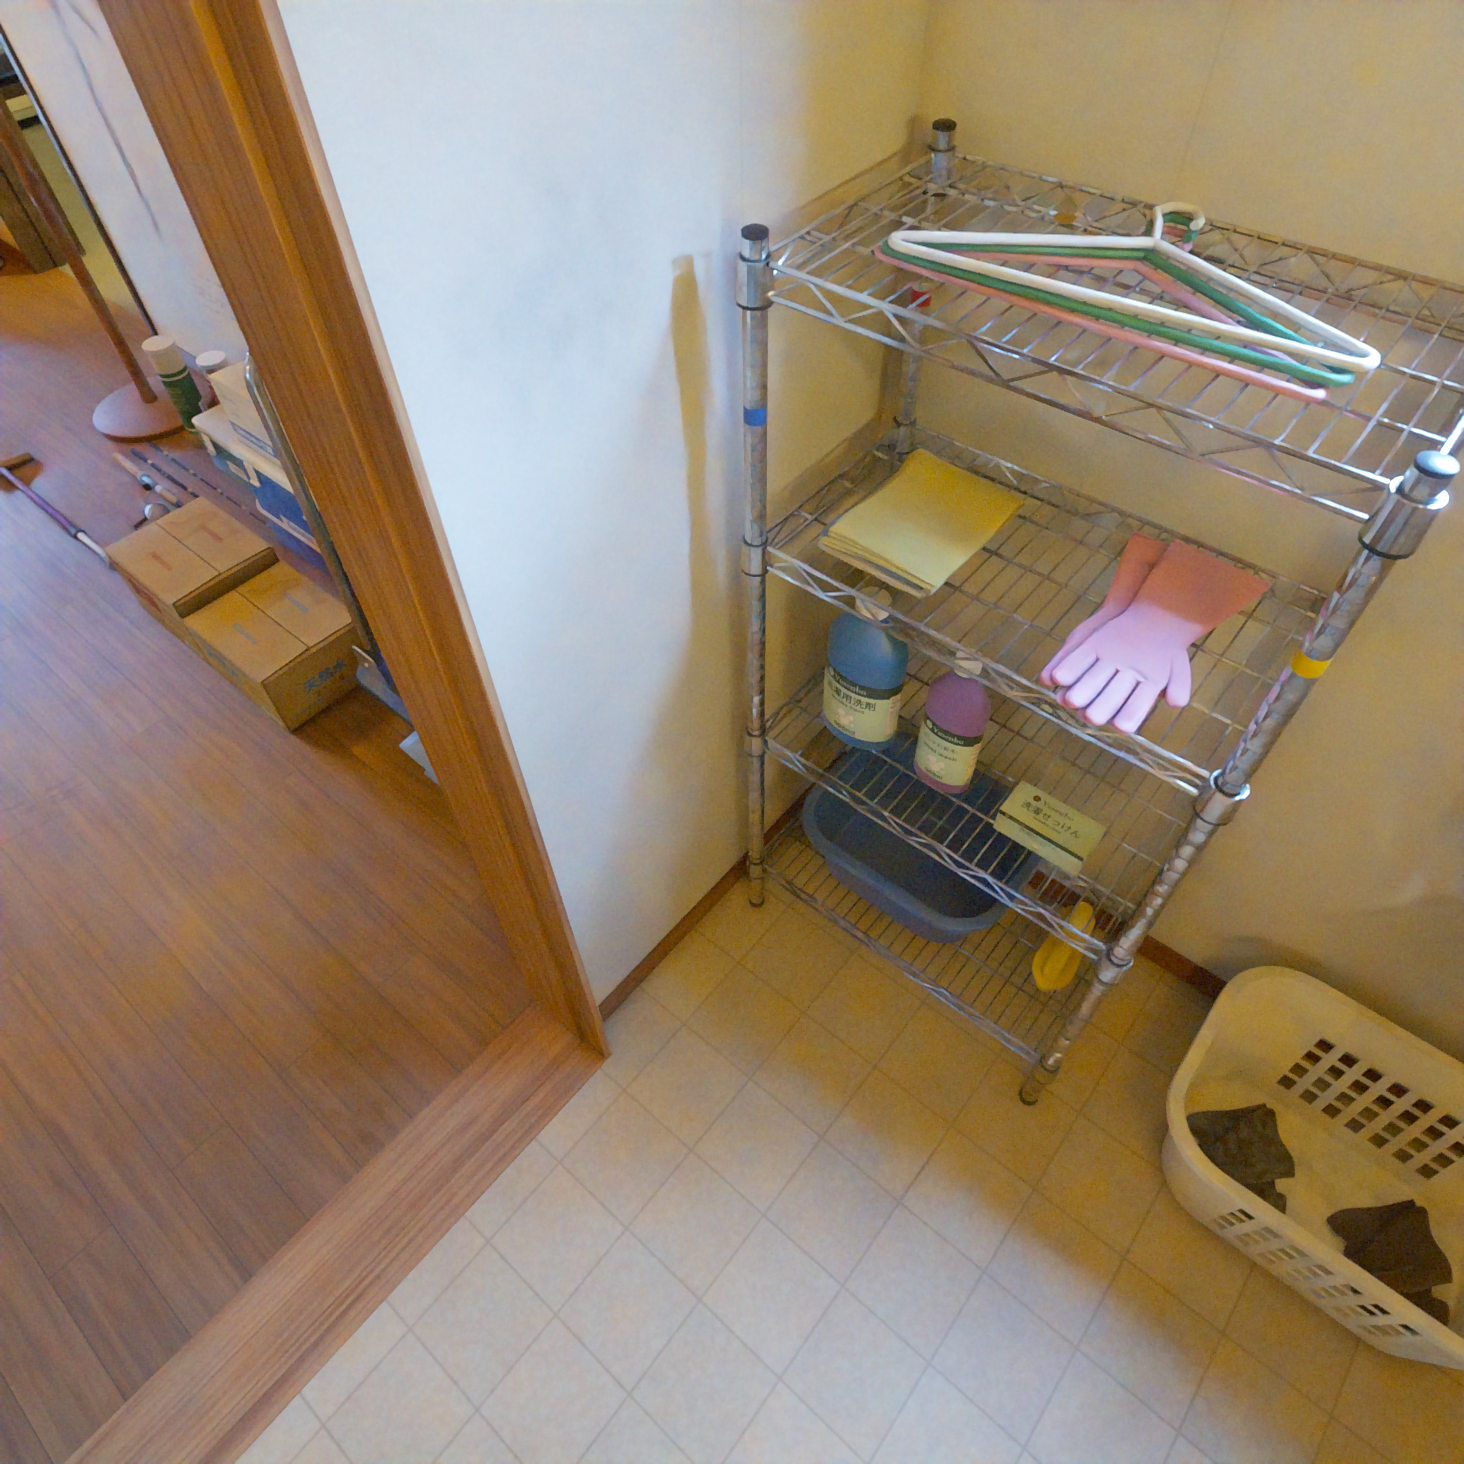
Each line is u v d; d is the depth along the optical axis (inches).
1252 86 34.02
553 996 61.85
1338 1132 59.63
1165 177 37.55
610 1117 62.21
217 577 85.51
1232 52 33.80
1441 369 35.48
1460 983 51.90
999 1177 59.29
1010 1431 51.28
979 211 43.24
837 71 37.14
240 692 86.70
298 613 83.80
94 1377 53.93
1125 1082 62.74
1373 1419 51.19
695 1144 61.00
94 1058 65.62
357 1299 56.13
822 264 42.61
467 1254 57.37
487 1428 51.97
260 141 22.61
